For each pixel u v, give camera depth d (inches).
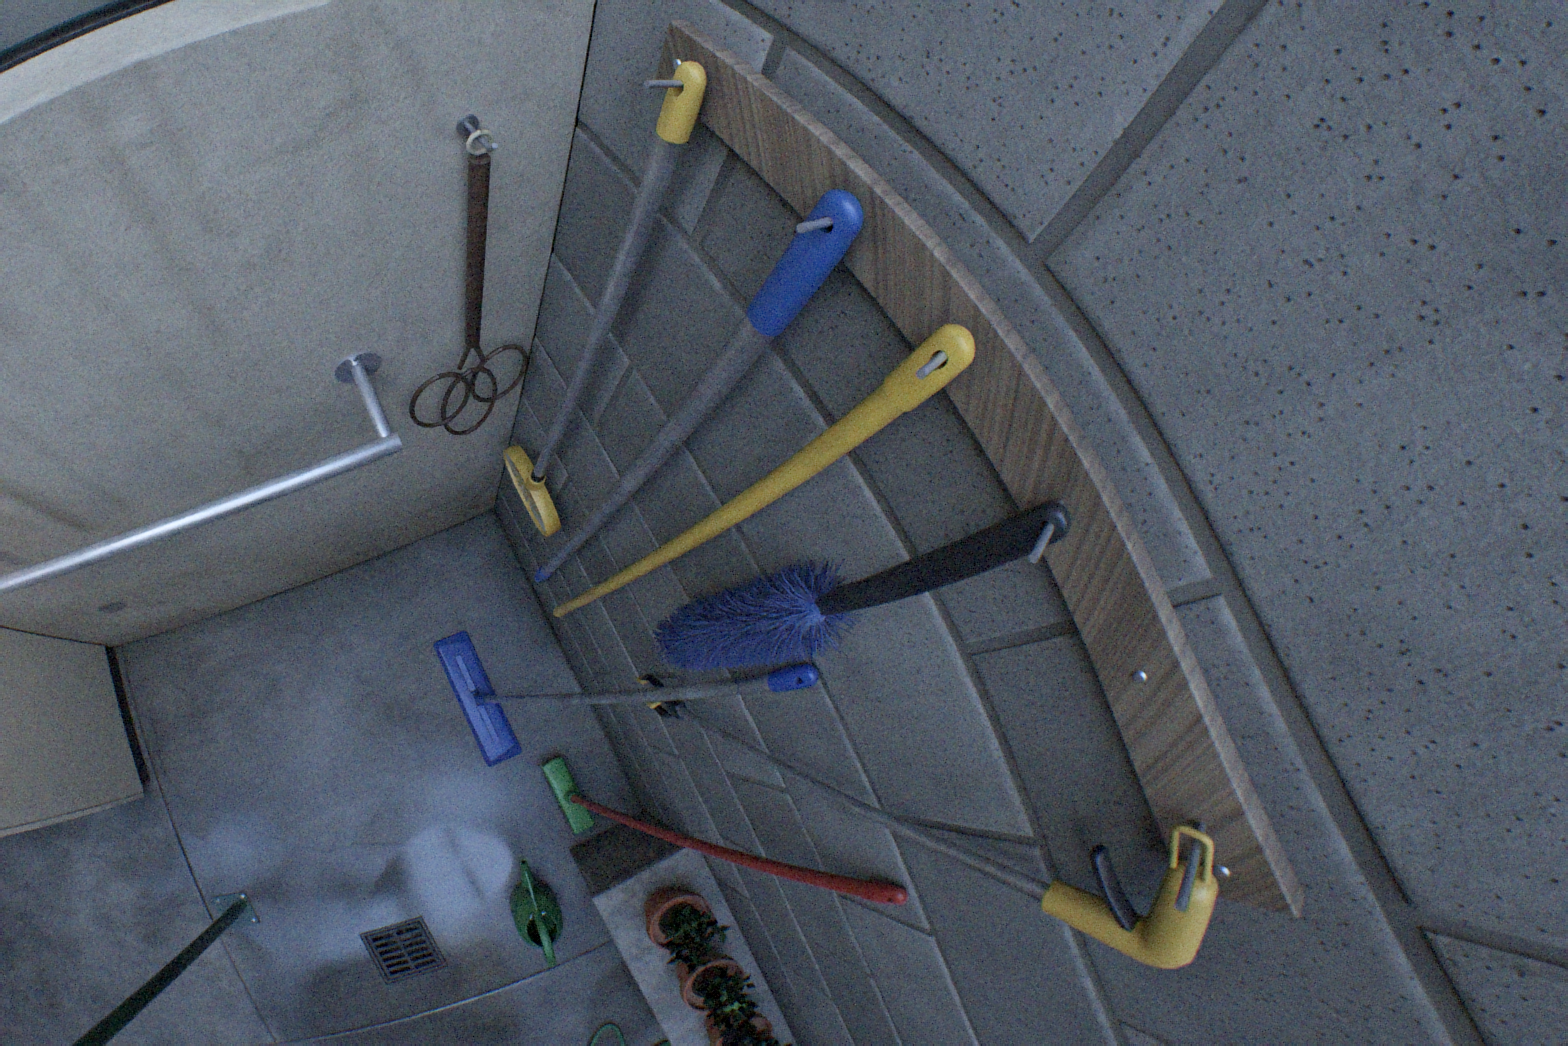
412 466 46.69
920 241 9.03
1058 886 4.79
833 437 12.20
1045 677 7.30
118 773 46.81
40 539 31.41
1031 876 6.27
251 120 16.13
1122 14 3.47
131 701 57.38
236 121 15.92
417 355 32.24
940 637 10.99
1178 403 4.26
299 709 58.04
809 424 15.09
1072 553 6.41
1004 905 6.87
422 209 22.73
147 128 14.68
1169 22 2.80
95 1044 15.21
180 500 34.91
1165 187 3.83
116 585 43.34
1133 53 3.57
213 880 45.55
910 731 12.22
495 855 48.33
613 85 18.35
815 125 10.85
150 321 21.19
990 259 7.95
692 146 15.93
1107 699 5.12
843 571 14.93
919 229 9.08
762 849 24.35
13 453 23.51
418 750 55.52
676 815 39.34
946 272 8.62
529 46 17.82
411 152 19.97
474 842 49.31
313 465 26.96
